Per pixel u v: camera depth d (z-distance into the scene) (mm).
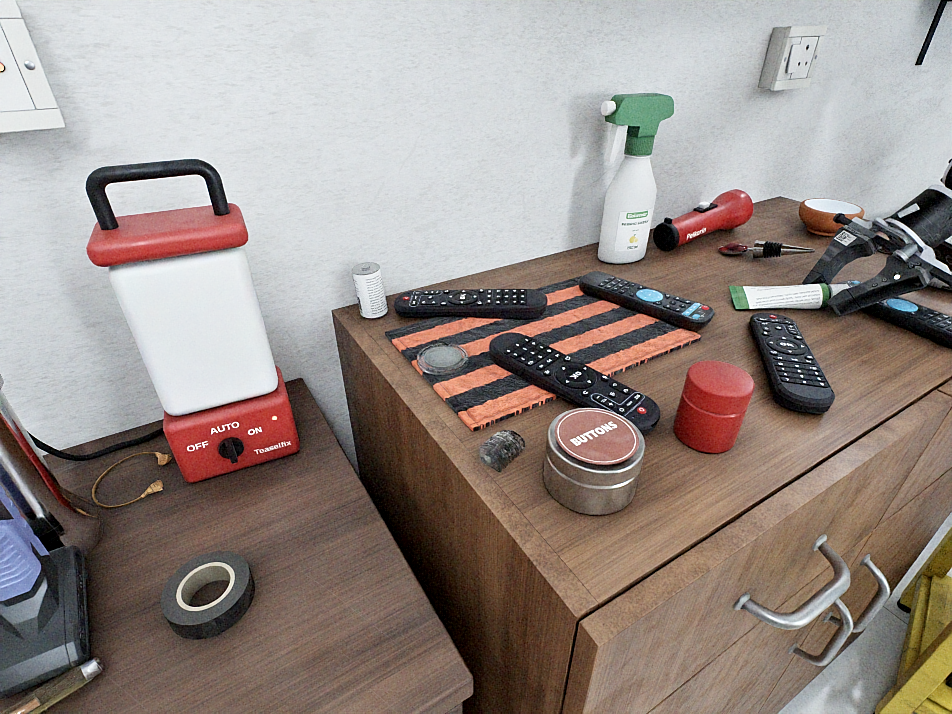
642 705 425
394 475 606
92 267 492
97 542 455
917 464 552
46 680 362
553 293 669
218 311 441
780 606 530
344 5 498
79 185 459
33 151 433
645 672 383
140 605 408
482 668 523
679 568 347
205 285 426
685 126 807
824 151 1037
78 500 449
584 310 631
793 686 936
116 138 457
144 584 423
